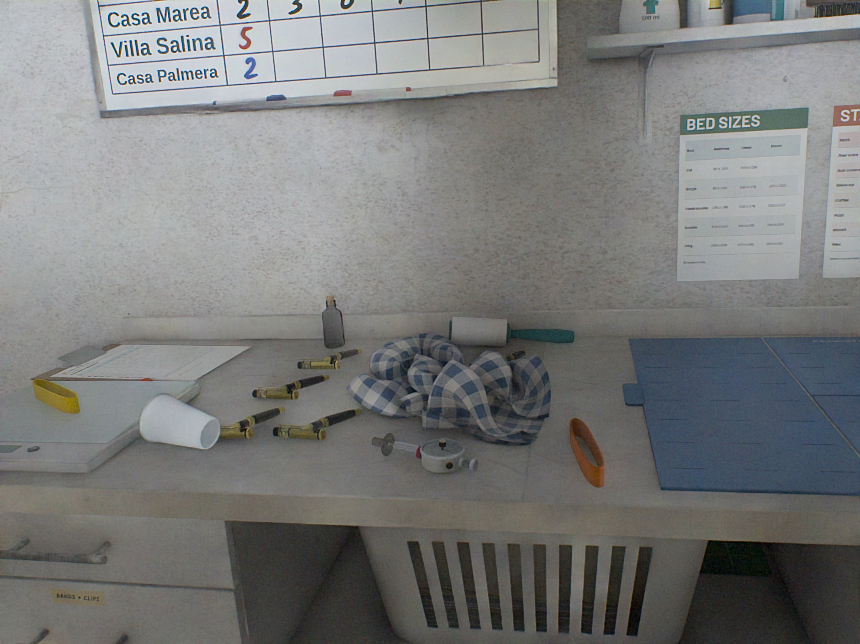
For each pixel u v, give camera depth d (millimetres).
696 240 1386
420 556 1302
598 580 1089
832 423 991
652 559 1062
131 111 1500
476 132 1410
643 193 1384
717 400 1079
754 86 1306
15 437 1044
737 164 1340
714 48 1260
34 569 1090
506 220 1441
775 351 1282
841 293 1367
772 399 1071
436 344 1205
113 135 1540
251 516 903
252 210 1528
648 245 1406
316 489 894
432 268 1491
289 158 1486
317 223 1510
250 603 1081
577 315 1445
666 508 807
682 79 1324
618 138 1367
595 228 1415
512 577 1227
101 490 932
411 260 1495
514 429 1021
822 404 1042
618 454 938
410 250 1490
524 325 1469
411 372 1099
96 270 1626
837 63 1275
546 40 1334
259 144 1490
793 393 1089
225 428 1061
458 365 1018
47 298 1665
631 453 939
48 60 1524
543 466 918
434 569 1121
